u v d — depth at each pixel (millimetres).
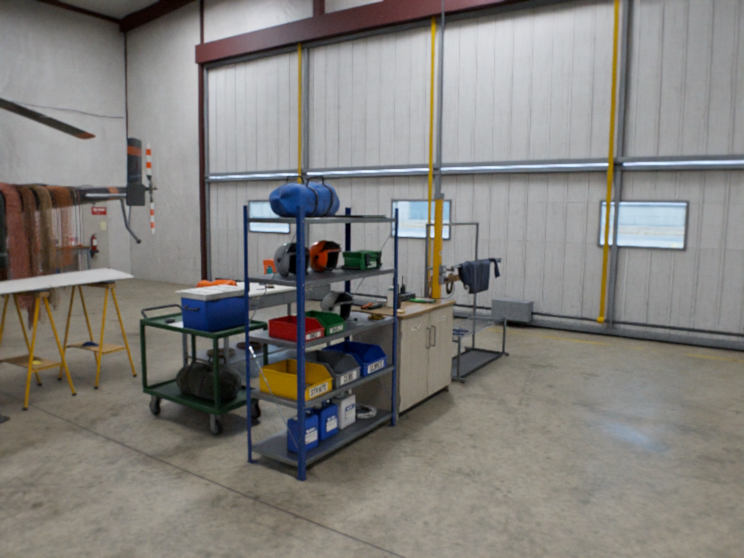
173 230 13415
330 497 3463
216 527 3099
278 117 11310
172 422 4649
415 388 4927
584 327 8339
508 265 8981
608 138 7968
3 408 4857
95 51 13213
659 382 5896
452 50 9137
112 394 5321
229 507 3319
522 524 3166
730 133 7122
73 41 12735
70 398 5175
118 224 14106
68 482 3560
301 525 3141
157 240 13794
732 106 7076
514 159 8757
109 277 5638
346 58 10281
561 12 8137
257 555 2849
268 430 4522
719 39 7077
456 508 3344
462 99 9129
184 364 5940
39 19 12028
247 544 2944
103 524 3089
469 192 9224
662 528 3103
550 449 4200
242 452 4096
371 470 3840
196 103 12604
